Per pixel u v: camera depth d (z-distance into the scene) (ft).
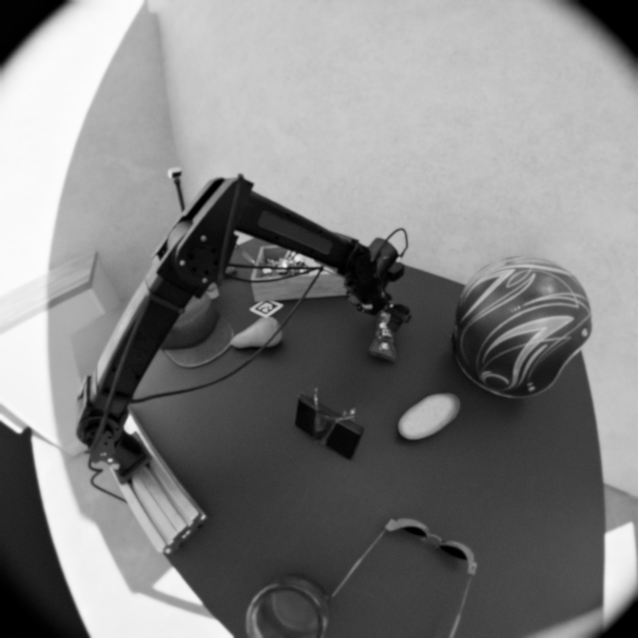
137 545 2.463
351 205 3.351
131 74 3.101
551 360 1.045
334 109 2.602
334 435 1.187
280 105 2.930
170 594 2.030
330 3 1.679
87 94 2.687
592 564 0.559
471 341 1.360
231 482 1.081
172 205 5.521
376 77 2.088
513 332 1.107
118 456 0.854
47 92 2.123
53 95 2.229
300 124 2.980
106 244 4.476
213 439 1.267
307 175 3.452
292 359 1.761
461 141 2.065
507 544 0.753
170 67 3.403
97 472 0.854
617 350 1.955
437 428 1.231
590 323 0.982
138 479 0.920
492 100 1.629
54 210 3.218
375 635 0.554
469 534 0.829
